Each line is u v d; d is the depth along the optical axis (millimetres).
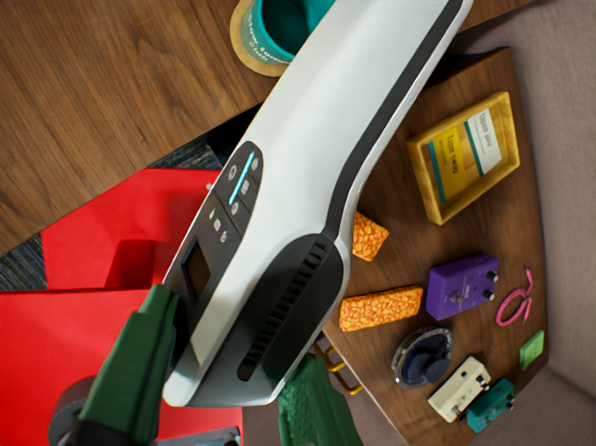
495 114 464
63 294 383
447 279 450
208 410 531
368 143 126
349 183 127
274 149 114
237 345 115
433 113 417
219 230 125
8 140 254
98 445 55
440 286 455
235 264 110
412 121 404
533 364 769
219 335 109
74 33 263
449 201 457
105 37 277
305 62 125
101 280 927
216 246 122
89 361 415
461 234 495
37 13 243
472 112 417
